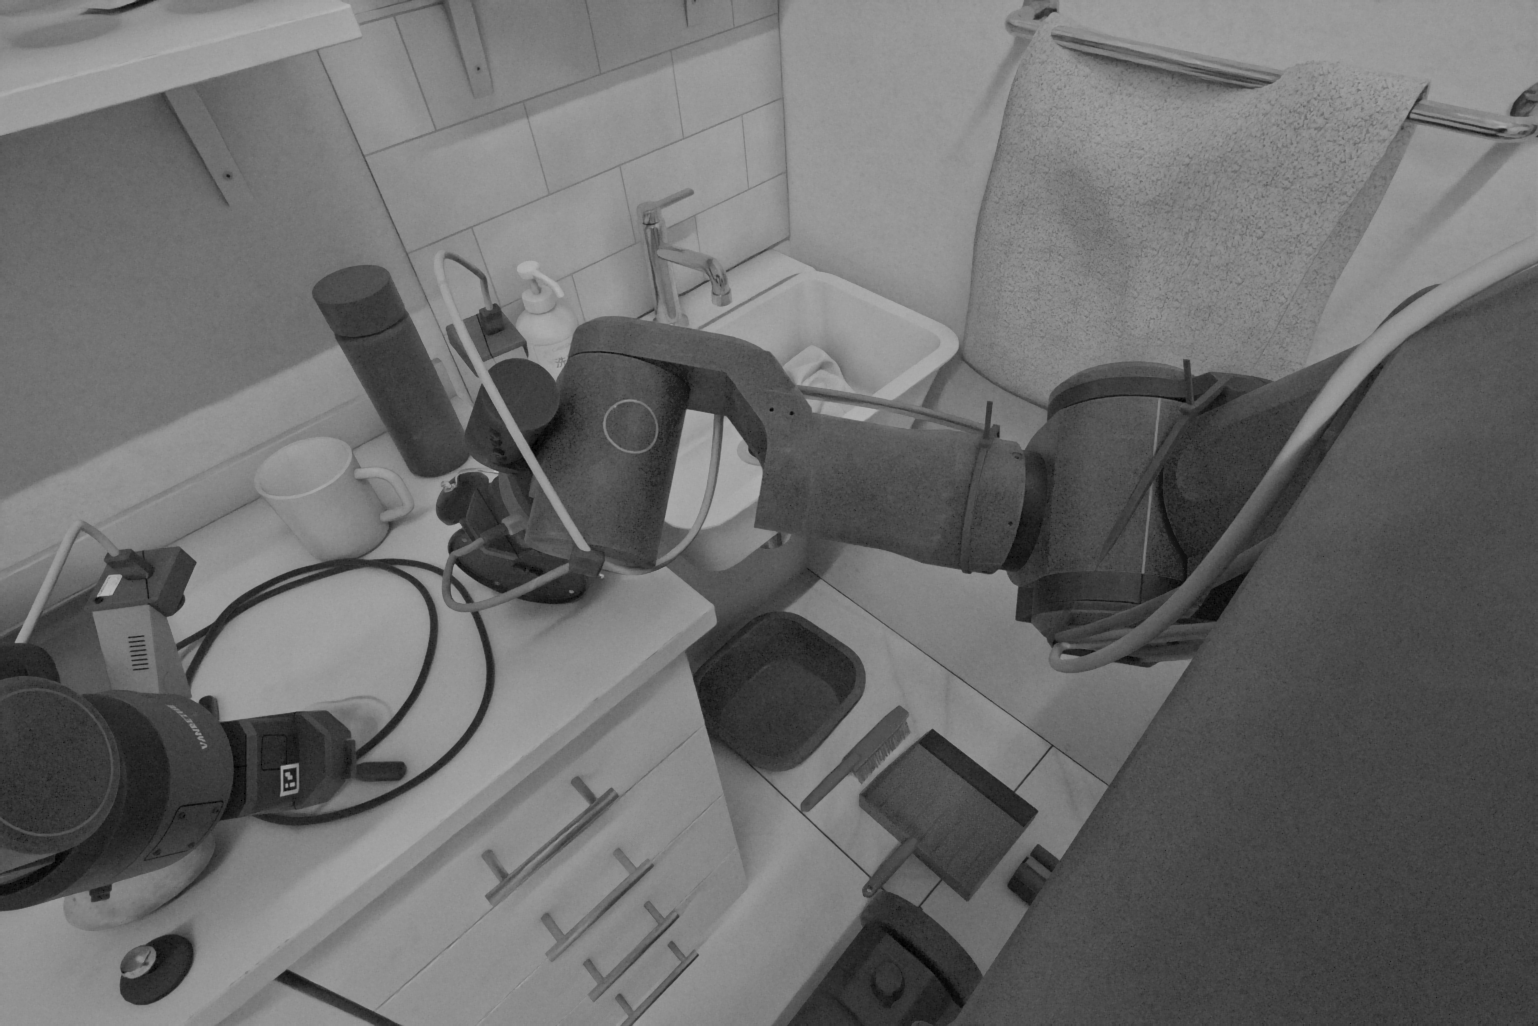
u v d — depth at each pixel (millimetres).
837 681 1586
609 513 371
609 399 380
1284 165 633
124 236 657
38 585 729
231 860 574
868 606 1727
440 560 763
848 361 1162
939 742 1522
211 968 526
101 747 306
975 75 863
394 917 662
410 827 585
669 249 962
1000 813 1423
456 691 663
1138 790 75
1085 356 861
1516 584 69
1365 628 75
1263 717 73
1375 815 58
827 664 1586
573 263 970
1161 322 780
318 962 622
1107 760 1412
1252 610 88
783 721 1567
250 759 415
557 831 780
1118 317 810
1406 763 61
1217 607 328
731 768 1509
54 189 613
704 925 1240
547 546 384
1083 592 350
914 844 1346
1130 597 340
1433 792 57
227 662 693
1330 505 96
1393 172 626
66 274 643
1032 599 388
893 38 909
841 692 1580
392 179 776
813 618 1738
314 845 579
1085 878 69
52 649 706
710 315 1086
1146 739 81
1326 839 59
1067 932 66
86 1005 514
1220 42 686
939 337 1027
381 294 701
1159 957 59
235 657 696
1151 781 75
